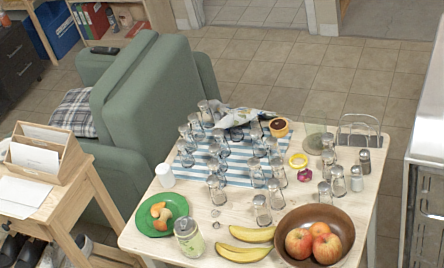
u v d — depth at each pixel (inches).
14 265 85.63
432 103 52.27
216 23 148.10
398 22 130.50
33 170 65.64
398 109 107.60
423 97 53.20
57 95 139.16
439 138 50.41
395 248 84.10
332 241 49.79
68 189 64.66
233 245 56.19
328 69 122.19
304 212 54.77
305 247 50.67
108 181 79.98
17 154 67.92
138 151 80.13
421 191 55.25
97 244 86.76
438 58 57.26
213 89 98.14
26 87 139.53
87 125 92.40
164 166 63.24
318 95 116.18
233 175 63.59
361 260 83.99
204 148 68.11
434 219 57.45
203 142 68.98
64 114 95.46
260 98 119.62
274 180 56.33
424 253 62.63
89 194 70.41
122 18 148.86
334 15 127.71
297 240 50.87
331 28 130.21
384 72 117.22
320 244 49.87
